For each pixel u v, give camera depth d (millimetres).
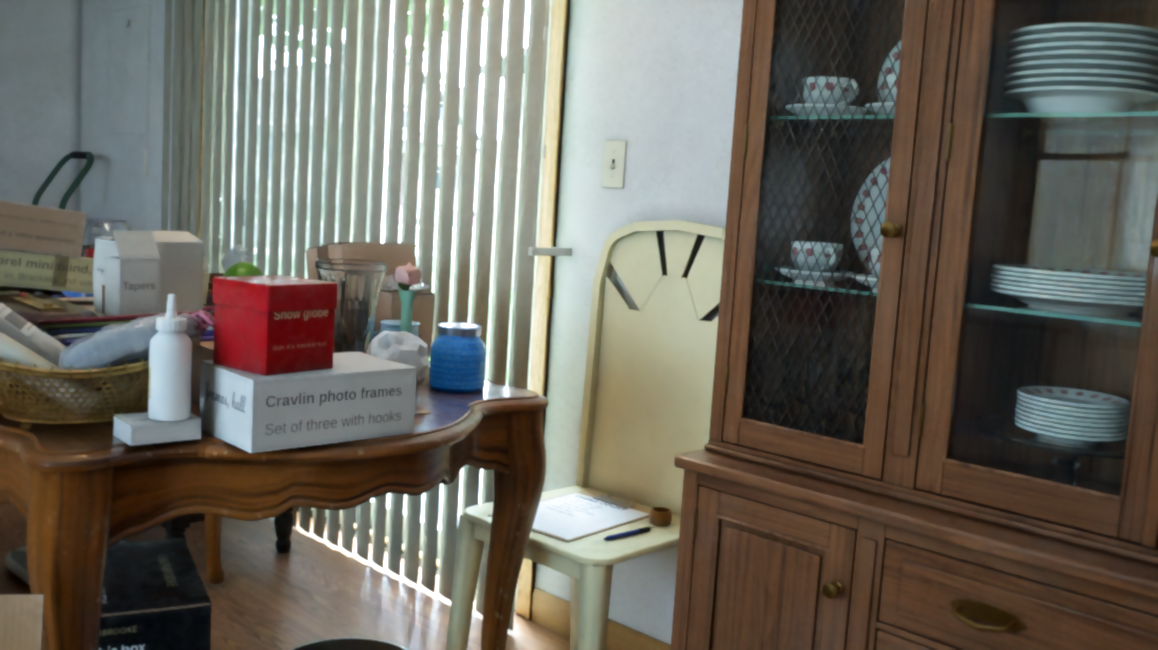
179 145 4183
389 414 1615
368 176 3430
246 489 1565
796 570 1757
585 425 2567
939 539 1564
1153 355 1429
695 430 2366
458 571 2333
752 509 1812
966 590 1548
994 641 1522
